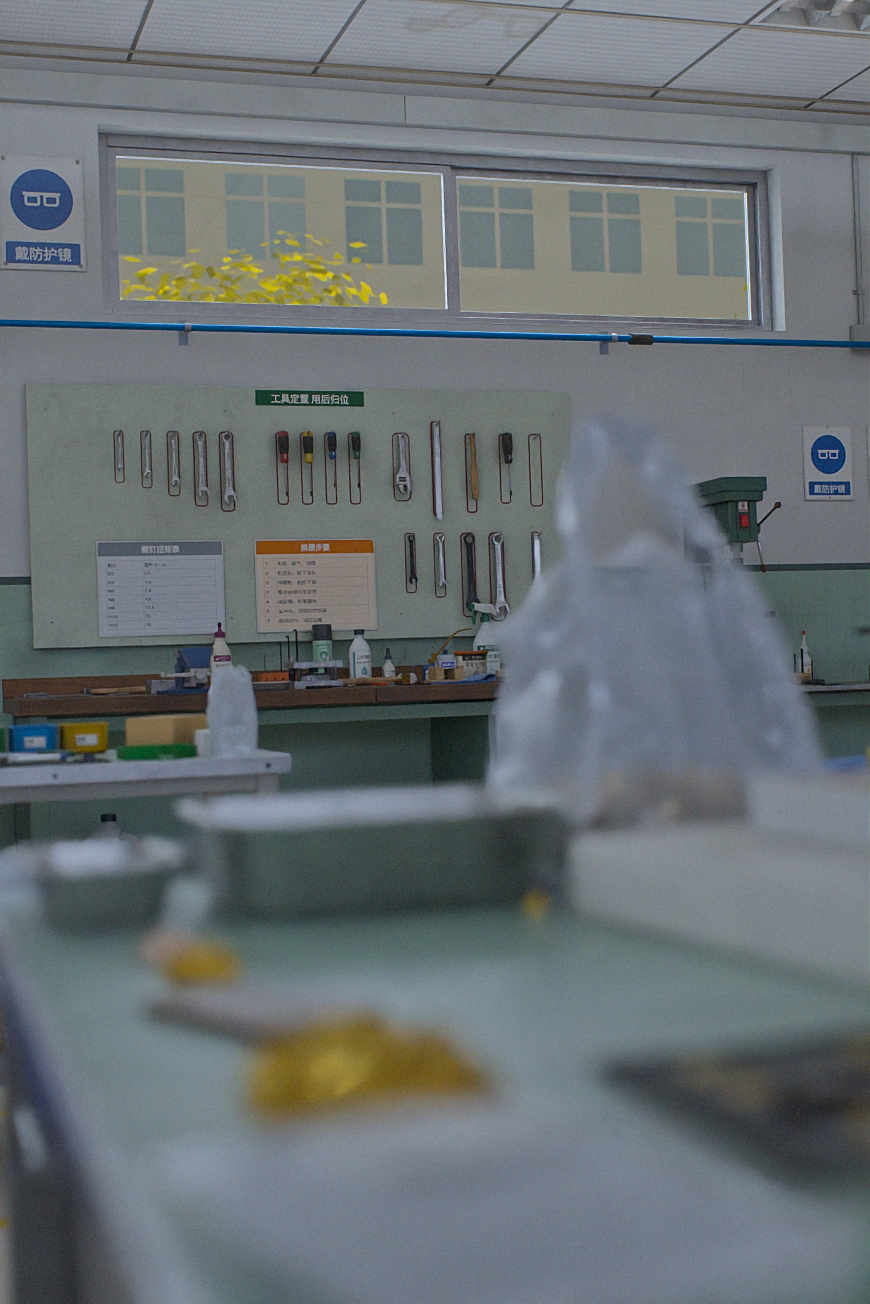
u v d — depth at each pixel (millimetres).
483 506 5884
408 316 5954
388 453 5790
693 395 6164
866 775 1049
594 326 6056
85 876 1009
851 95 6184
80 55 5523
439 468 5823
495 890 1070
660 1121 558
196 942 917
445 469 5847
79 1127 575
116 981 851
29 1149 1006
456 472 5858
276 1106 567
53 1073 663
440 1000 774
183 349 5632
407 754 5821
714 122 6158
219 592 5608
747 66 5834
